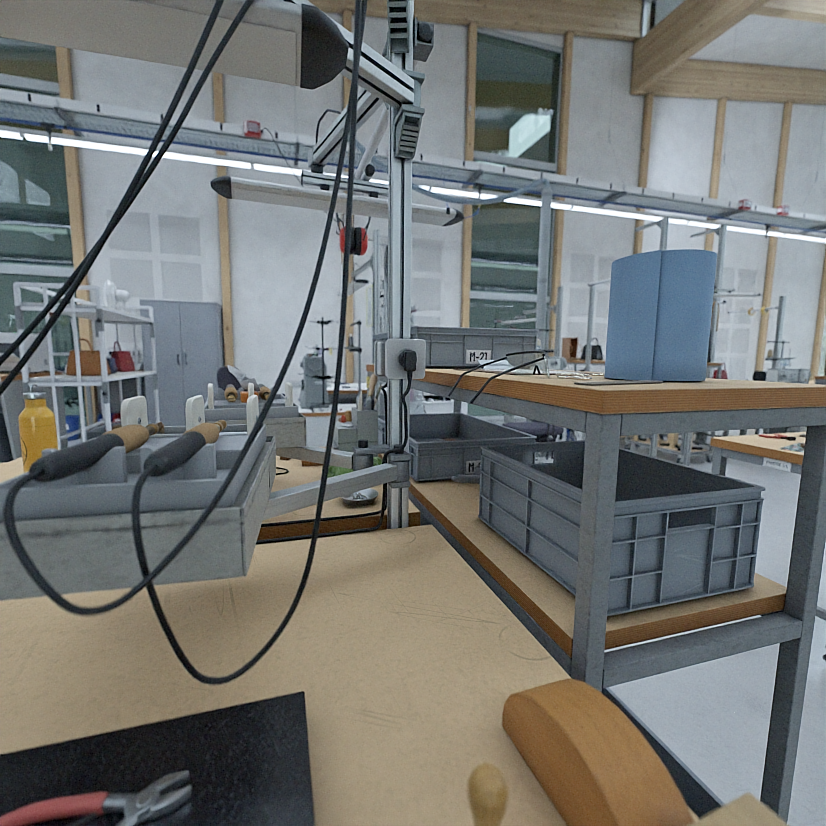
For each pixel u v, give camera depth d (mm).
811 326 9679
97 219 5591
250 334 6295
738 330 9063
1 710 445
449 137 6793
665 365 664
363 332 6771
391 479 851
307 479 1280
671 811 301
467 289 7088
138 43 479
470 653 537
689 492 787
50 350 3253
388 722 435
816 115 8963
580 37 7230
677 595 649
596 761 319
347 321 6585
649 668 575
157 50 490
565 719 351
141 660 519
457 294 7148
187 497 403
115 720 434
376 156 4589
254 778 345
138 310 5848
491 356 1298
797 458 1702
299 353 6528
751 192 8707
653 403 517
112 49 489
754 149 8596
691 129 8101
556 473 1016
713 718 1366
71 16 441
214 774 348
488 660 525
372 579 713
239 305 6205
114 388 5833
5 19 446
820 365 10284
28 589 369
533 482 769
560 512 697
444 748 407
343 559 781
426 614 618
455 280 7108
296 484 1230
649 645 599
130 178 5641
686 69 7776
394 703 459
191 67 394
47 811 310
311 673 501
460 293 7161
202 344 5708
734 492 646
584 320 7926
